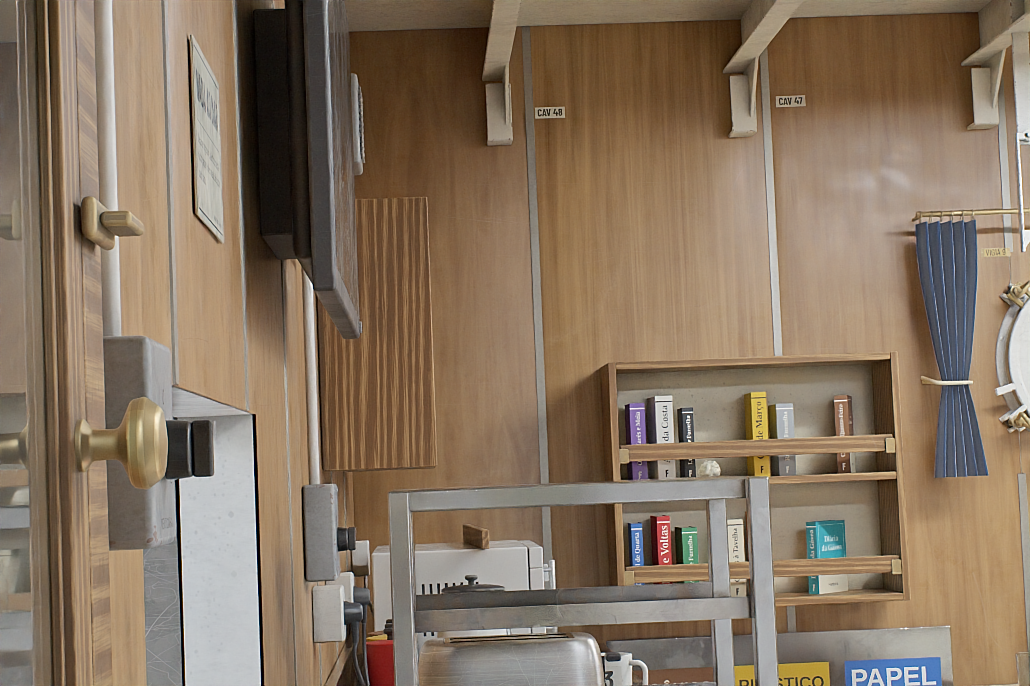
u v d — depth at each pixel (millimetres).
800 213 5113
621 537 4819
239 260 2062
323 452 3544
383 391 3555
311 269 2292
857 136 5132
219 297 1842
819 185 5120
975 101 5075
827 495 5061
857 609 5053
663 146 5110
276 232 2324
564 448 5049
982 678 5054
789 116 5129
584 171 5097
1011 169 5143
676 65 5125
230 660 2171
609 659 2878
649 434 5016
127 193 1275
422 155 5083
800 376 5078
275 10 2341
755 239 5104
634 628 5027
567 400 5057
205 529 2179
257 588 2177
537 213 5083
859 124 5135
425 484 5029
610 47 5121
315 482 2986
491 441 5043
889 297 5108
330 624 3087
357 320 2732
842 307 5102
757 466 4901
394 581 2305
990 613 5066
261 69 2336
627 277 5084
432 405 3557
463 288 5065
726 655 2656
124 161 1267
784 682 5019
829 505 5059
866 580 5051
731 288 5093
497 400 5050
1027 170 5145
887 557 4851
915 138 5138
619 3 4916
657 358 5074
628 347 5073
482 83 5101
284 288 2737
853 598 4834
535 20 5064
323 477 3593
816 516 5056
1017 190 4743
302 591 2877
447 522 5025
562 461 5047
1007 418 5079
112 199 1085
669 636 5029
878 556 4851
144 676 1271
